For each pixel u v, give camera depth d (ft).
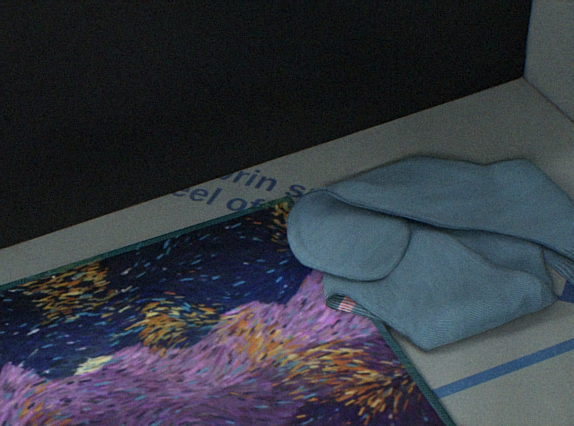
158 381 2.042
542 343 2.008
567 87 2.363
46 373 2.084
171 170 2.337
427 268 2.121
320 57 2.304
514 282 2.030
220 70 2.254
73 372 2.079
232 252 2.228
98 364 2.084
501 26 2.392
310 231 2.195
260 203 2.321
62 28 2.115
